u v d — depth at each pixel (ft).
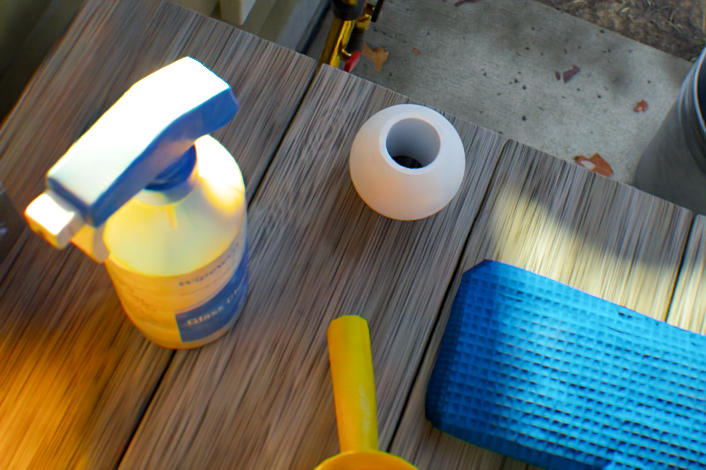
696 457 2.096
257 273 2.197
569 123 5.681
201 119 1.505
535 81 5.771
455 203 2.341
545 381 2.124
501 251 2.305
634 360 2.177
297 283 2.201
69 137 2.220
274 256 2.220
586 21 6.018
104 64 2.253
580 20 6.007
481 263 2.258
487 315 2.178
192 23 2.449
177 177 1.553
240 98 2.378
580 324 2.202
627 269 2.331
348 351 2.036
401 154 2.366
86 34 2.142
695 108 4.616
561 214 2.368
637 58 5.946
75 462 1.975
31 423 1.995
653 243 2.370
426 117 2.207
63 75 2.092
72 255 2.155
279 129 2.358
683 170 4.893
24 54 2.411
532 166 2.413
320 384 2.112
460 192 2.355
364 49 5.689
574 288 2.259
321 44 5.670
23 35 2.312
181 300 1.797
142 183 1.456
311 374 2.118
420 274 2.251
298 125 2.370
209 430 2.039
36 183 2.141
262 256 2.216
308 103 2.399
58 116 2.116
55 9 2.478
